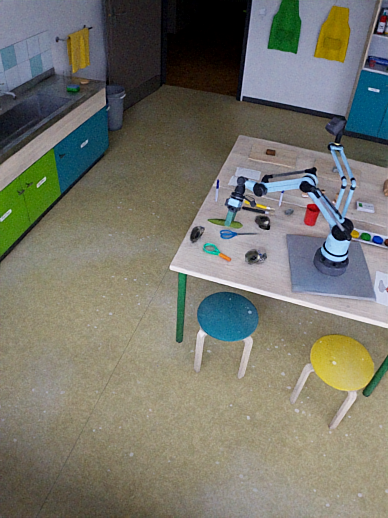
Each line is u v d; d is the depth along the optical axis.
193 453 1.810
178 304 2.055
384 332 2.378
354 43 4.053
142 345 2.238
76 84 3.161
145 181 3.435
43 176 2.782
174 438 1.859
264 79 4.615
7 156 2.347
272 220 2.138
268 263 1.895
